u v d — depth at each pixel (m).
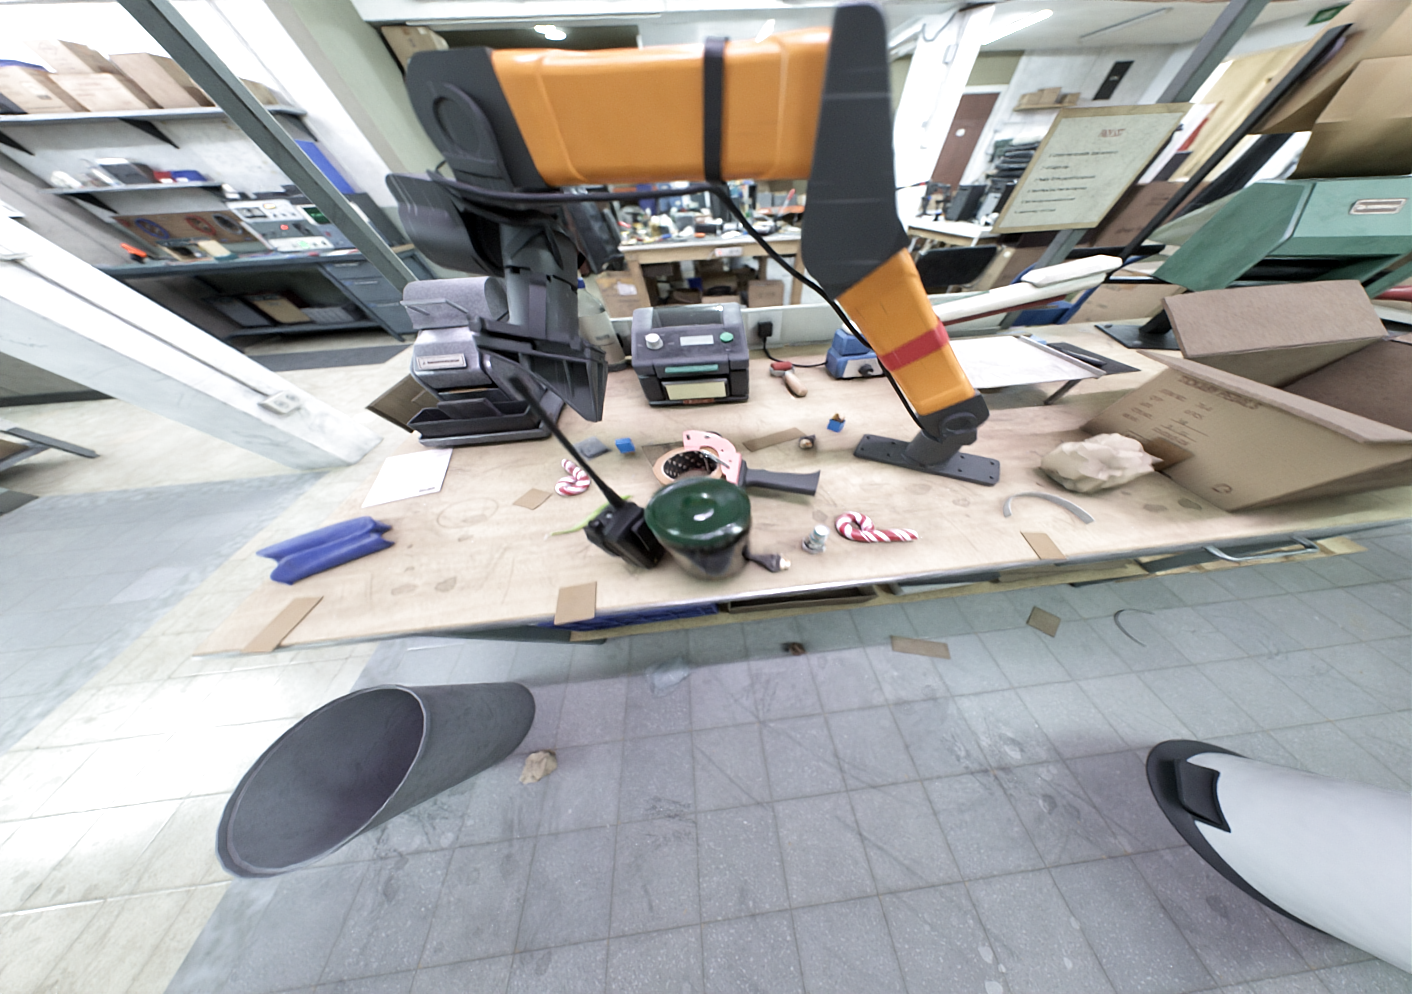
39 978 0.630
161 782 0.837
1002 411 0.543
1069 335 0.766
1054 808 0.741
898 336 0.276
